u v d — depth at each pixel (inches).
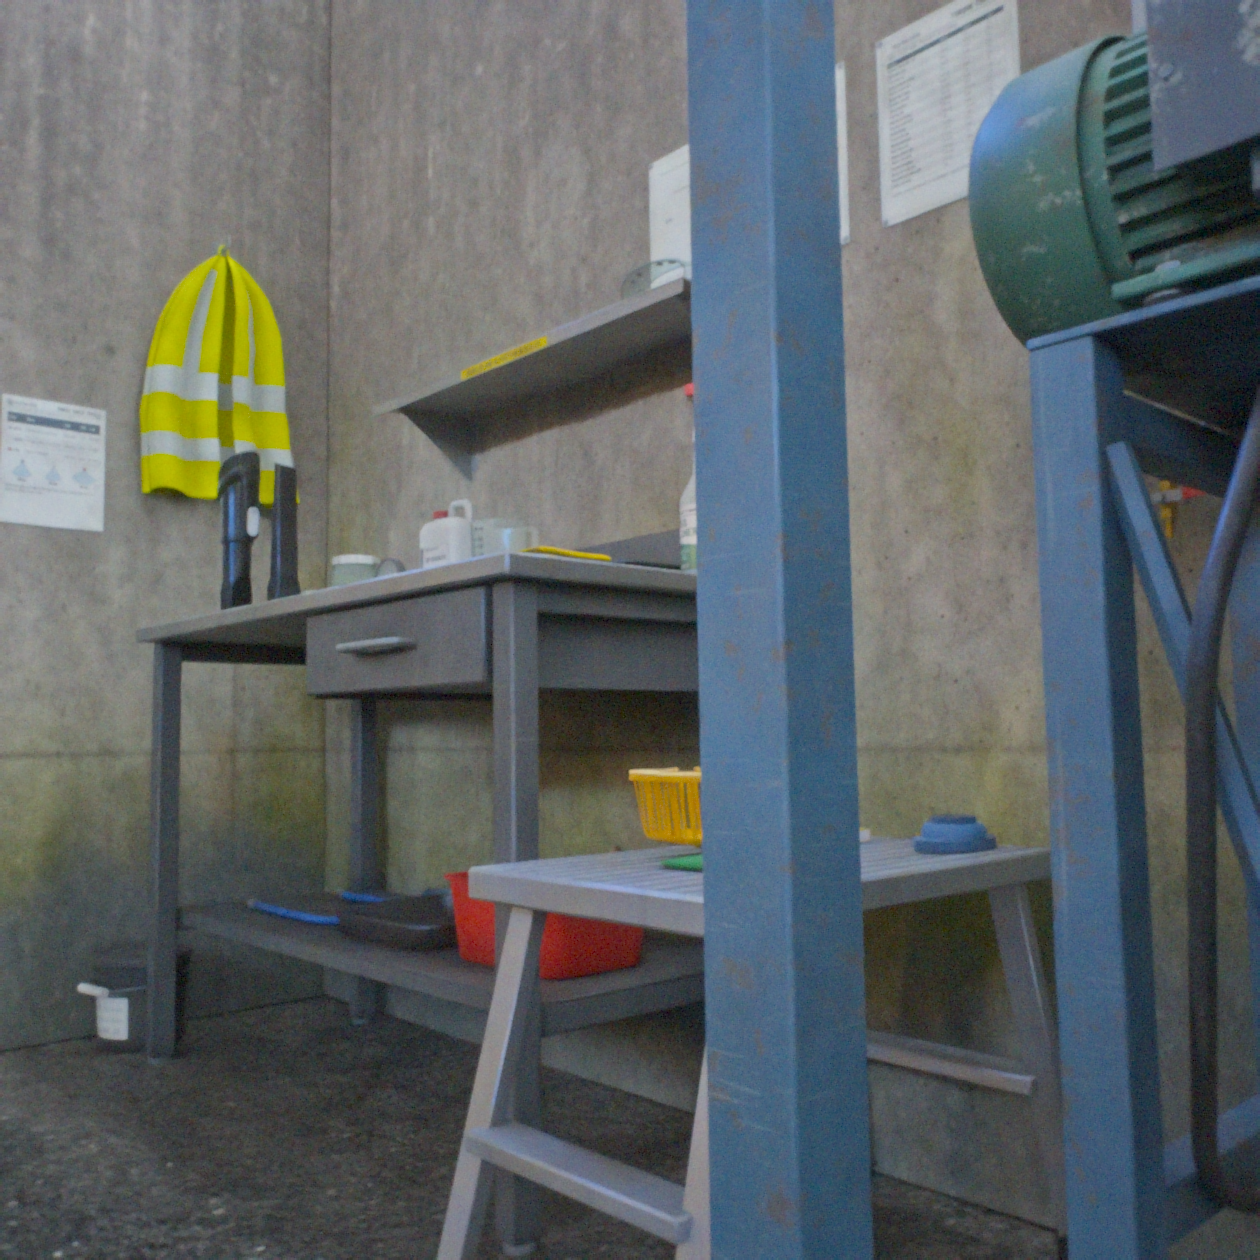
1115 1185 31.16
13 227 101.68
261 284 116.87
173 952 93.76
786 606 26.73
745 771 27.20
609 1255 57.38
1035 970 54.42
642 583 64.56
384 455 112.17
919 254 68.00
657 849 57.71
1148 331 32.70
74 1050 96.98
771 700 26.71
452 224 105.19
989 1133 62.11
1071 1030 32.26
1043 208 37.05
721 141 28.75
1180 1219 32.88
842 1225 26.45
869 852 55.33
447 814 101.35
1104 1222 31.33
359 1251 58.21
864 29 71.75
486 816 97.08
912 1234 59.30
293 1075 88.89
